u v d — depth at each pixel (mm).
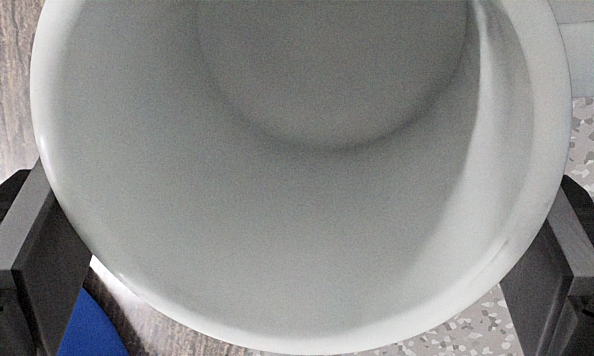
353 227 144
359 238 139
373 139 184
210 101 172
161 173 134
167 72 151
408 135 173
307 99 189
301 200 158
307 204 156
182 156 145
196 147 153
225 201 146
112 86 120
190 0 165
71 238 118
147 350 252
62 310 114
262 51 184
